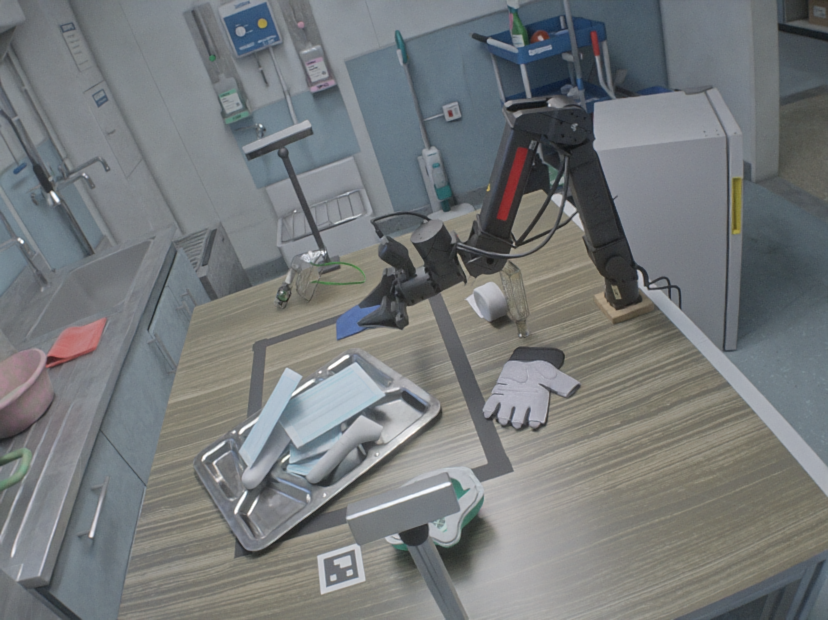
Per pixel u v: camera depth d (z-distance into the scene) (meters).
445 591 0.533
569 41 2.642
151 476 1.059
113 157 2.758
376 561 0.780
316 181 3.367
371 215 3.103
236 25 2.790
